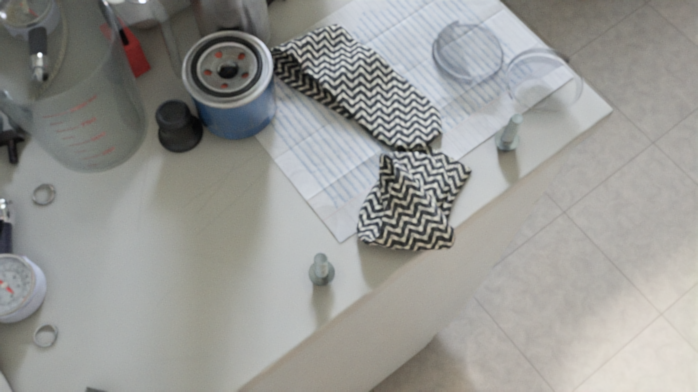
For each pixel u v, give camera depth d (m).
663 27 1.820
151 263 0.614
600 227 1.593
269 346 0.585
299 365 0.682
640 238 1.583
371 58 0.682
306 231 0.627
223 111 0.609
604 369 1.464
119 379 0.573
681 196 1.625
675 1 1.854
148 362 0.579
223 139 0.664
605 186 1.634
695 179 1.643
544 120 0.674
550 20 1.826
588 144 1.679
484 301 1.521
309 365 0.720
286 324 0.593
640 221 1.599
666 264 1.558
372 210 0.629
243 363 0.579
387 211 0.602
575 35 1.808
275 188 0.644
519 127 0.624
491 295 1.527
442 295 0.978
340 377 0.961
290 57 0.695
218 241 0.622
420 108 0.672
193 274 0.610
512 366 1.465
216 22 0.625
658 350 1.481
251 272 0.611
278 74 0.688
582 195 1.625
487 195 0.642
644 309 1.516
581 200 1.620
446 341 1.486
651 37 1.806
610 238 1.582
